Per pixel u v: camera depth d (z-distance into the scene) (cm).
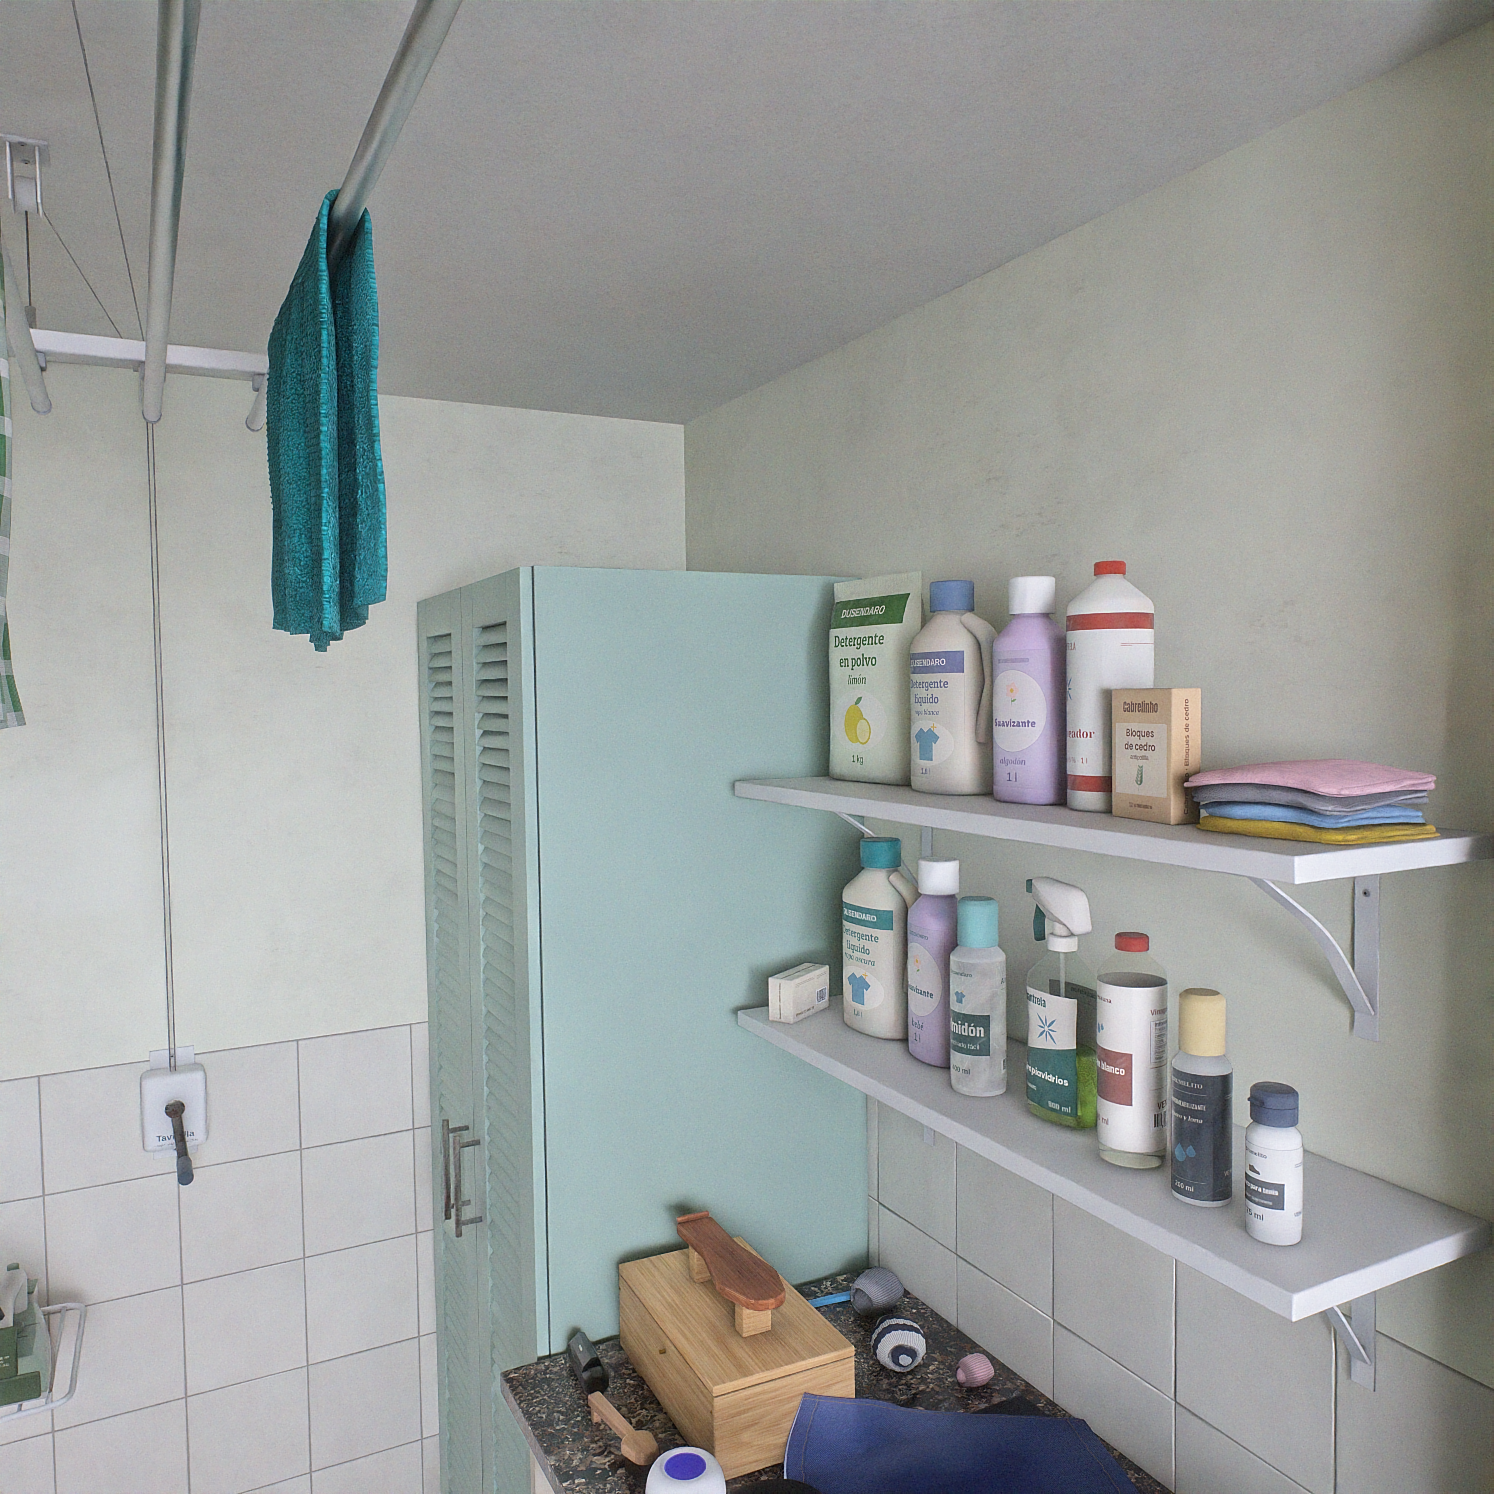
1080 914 124.9
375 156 70.2
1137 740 114.1
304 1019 215.0
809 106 112.8
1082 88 110.1
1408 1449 110.5
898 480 178.2
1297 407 117.3
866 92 110.3
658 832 172.7
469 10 96.2
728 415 227.5
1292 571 118.4
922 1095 136.5
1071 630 123.6
